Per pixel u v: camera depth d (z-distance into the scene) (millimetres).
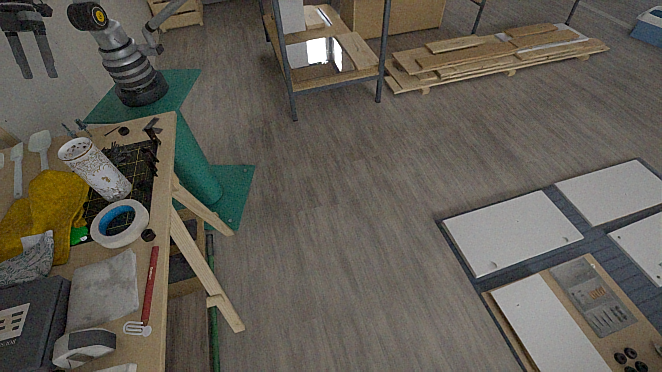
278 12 1430
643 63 2298
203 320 925
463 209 1502
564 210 1469
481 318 1177
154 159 737
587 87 2114
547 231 1365
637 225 1381
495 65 2143
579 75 2212
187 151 1271
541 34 2261
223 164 1761
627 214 1421
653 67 2260
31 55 1069
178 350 873
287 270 1336
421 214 1494
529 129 1854
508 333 1131
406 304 1224
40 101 1064
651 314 1147
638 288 1213
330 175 1676
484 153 1739
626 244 1323
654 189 1507
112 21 875
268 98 2156
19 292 504
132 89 1002
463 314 1190
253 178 1683
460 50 2138
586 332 1118
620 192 1504
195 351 870
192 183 1405
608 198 1484
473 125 1895
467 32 2691
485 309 1198
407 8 2511
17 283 528
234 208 1543
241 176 1679
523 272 1282
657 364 1036
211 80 2339
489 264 1291
